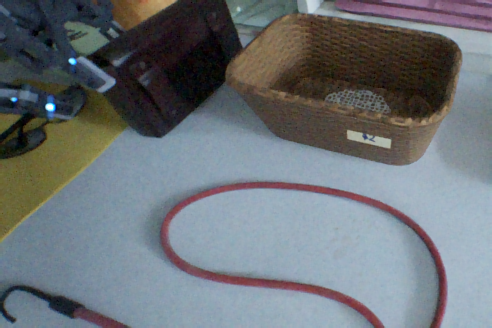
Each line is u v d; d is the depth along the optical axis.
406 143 0.346
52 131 0.440
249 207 0.366
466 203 0.371
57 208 0.362
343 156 0.415
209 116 0.462
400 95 0.481
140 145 0.425
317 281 0.313
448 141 0.433
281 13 0.589
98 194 0.375
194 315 0.292
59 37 0.308
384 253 0.332
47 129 0.442
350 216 0.360
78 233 0.343
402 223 0.354
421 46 0.430
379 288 0.309
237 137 0.436
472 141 0.434
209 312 0.293
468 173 0.399
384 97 0.480
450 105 0.330
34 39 0.285
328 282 0.312
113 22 0.379
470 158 0.415
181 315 0.292
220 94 0.494
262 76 0.422
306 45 0.476
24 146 0.399
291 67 0.478
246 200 0.372
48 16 0.301
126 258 0.326
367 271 0.320
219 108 0.473
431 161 0.411
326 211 0.363
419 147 0.362
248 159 0.411
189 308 0.296
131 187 0.382
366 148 0.379
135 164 0.404
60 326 0.284
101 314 0.287
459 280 0.314
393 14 0.507
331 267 0.322
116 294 0.303
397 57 0.449
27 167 0.399
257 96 0.344
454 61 0.377
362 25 0.434
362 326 0.287
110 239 0.339
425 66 0.445
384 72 0.469
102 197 0.372
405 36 0.428
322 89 0.492
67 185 0.383
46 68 0.296
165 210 0.362
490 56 0.504
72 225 0.349
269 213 0.361
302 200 0.372
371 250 0.334
